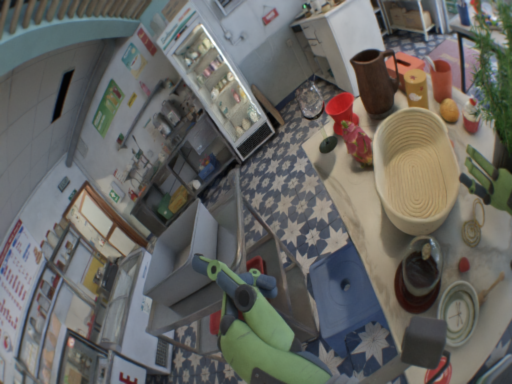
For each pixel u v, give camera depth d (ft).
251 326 0.434
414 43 5.234
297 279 3.510
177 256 2.786
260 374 0.357
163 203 9.984
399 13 5.542
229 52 8.235
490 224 0.470
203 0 6.688
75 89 6.113
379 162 1.243
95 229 11.834
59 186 7.396
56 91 4.414
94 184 10.469
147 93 8.070
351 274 1.987
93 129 8.597
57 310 4.677
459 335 0.398
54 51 2.892
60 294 5.289
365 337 2.428
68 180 8.272
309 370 0.337
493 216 0.460
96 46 5.769
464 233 0.637
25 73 1.724
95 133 8.760
